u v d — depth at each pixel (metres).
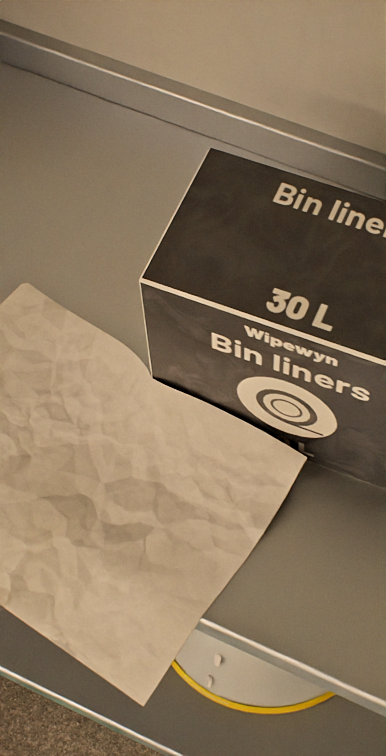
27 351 0.788
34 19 0.861
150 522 0.733
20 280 0.814
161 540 0.727
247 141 0.846
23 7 0.856
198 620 0.706
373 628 0.700
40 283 0.812
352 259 0.656
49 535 0.731
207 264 0.658
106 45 0.849
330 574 0.716
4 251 0.824
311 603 0.708
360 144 0.815
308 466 0.747
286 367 0.667
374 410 0.667
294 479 0.725
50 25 0.858
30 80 0.890
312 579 0.715
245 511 0.730
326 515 0.732
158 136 0.863
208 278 0.654
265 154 0.848
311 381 0.668
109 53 0.854
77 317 0.794
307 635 0.700
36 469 0.750
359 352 0.631
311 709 1.023
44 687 1.039
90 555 0.724
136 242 0.824
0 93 0.886
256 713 1.023
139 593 0.714
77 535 0.729
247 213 0.672
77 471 0.749
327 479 0.742
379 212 0.669
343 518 0.731
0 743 1.471
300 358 0.654
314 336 0.636
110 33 0.837
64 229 0.831
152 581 0.715
